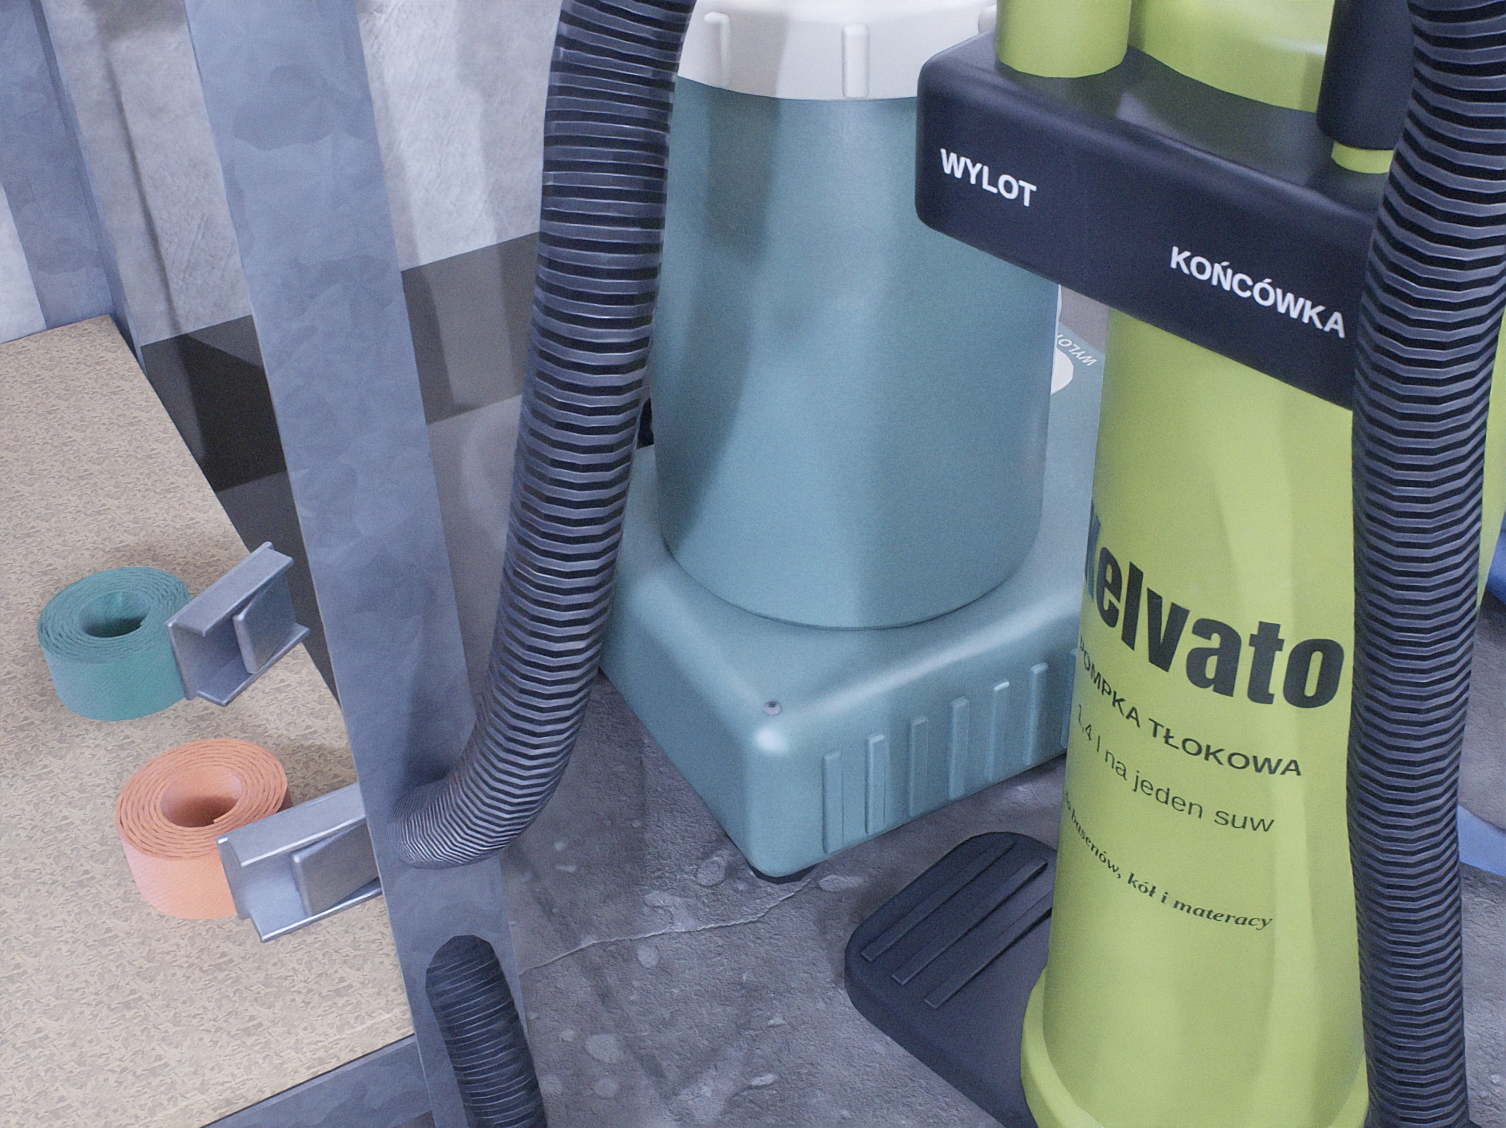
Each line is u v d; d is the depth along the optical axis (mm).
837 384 639
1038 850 720
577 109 326
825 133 583
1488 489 443
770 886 735
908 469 663
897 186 595
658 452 723
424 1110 569
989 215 402
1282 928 520
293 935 566
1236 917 519
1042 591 726
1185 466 444
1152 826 514
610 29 323
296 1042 536
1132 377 450
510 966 549
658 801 772
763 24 562
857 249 607
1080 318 1046
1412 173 283
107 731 638
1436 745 371
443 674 477
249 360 915
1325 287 349
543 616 368
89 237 830
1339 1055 571
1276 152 360
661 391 694
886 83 568
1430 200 282
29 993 553
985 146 394
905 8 556
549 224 332
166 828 567
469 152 914
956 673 703
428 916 521
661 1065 672
